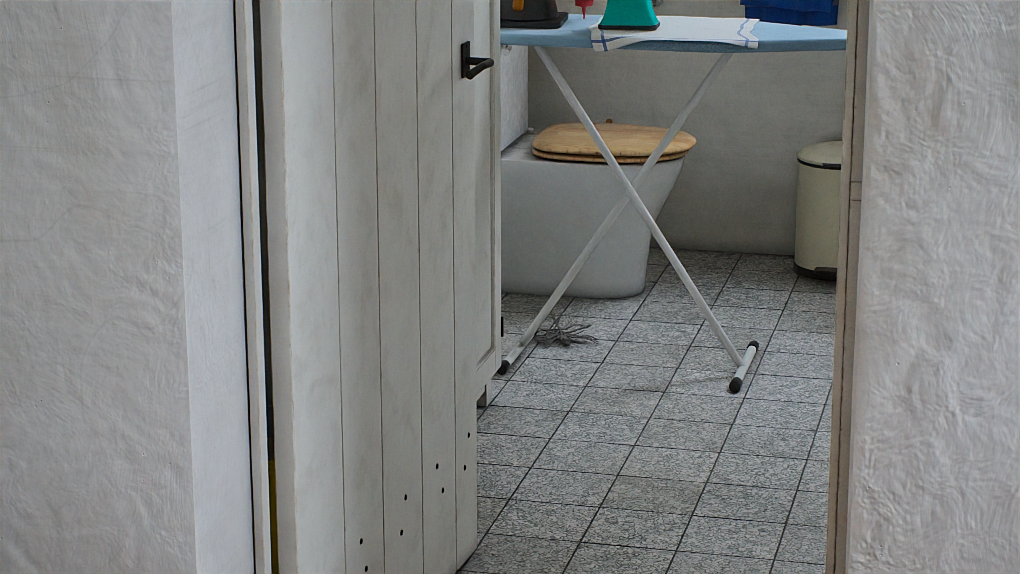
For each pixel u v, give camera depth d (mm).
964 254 2774
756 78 6529
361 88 3569
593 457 4921
